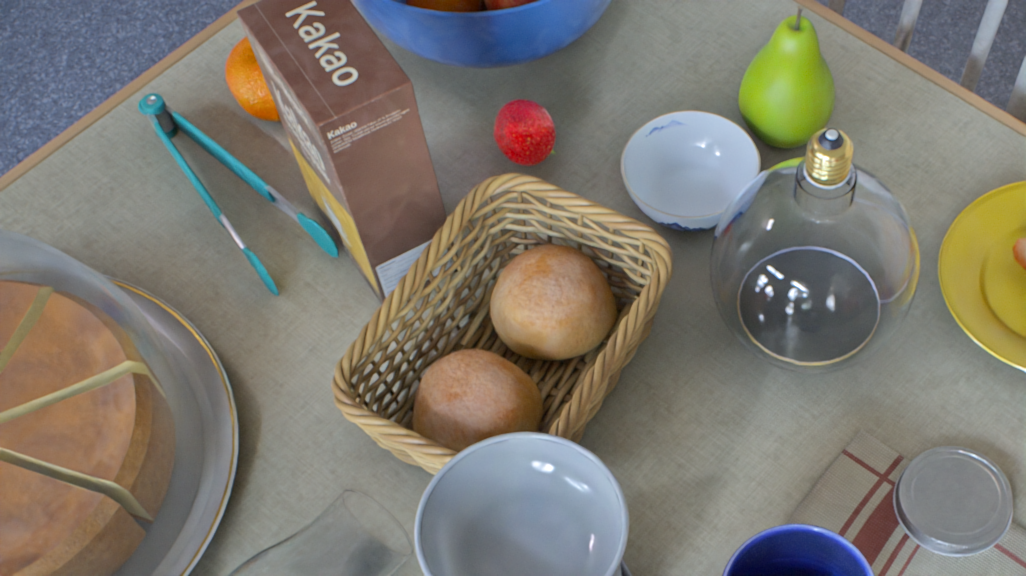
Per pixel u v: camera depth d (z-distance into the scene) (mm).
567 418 718
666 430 794
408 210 772
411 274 758
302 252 851
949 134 899
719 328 827
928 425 797
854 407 802
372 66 700
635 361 816
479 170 882
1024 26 1966
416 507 770
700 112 857
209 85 913
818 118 854
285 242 854
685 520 768
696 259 851
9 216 861
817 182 708
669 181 872
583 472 650
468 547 645
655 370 813
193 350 804
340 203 755
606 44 933
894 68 925
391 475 779
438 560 632
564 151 890
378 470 780
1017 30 1962
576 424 745
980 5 1984
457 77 918
